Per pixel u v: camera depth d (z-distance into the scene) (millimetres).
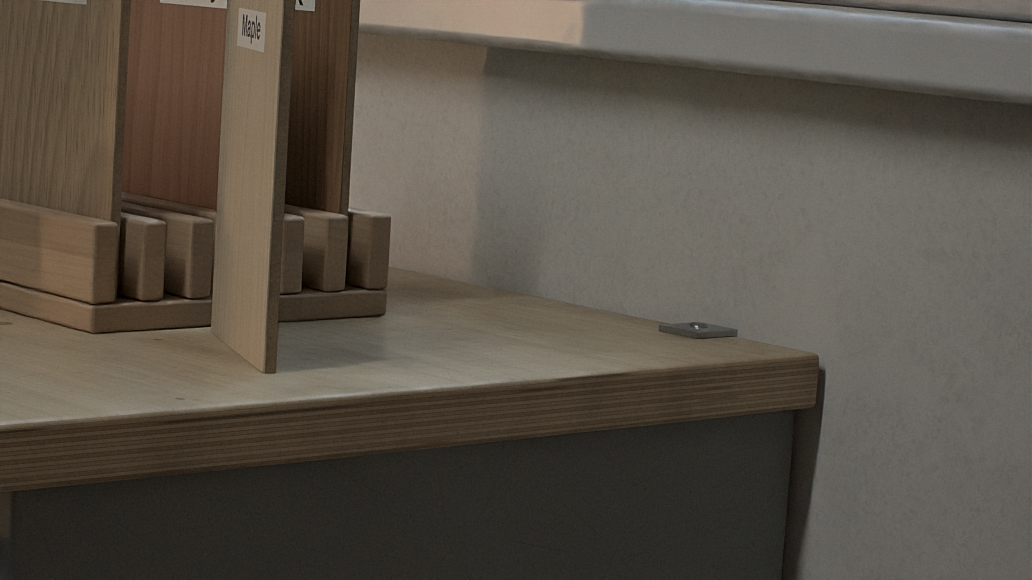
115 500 926
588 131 1260
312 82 1182
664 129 1224
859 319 1143
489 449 1045
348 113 1167
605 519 1094
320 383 996
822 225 1157
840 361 1152
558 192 1277
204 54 1159
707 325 1196
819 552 1165
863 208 1139
